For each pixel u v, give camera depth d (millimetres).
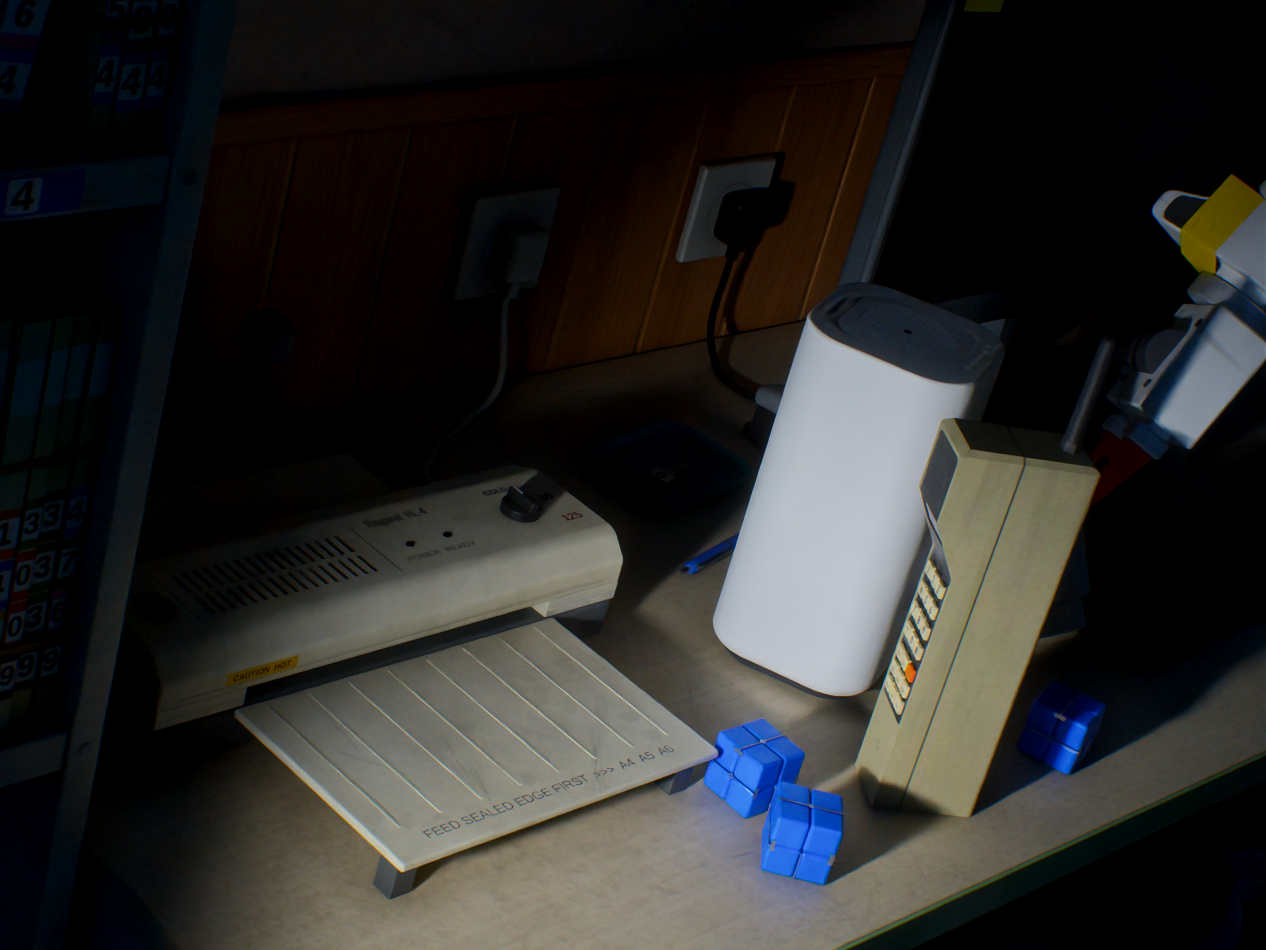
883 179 1905
